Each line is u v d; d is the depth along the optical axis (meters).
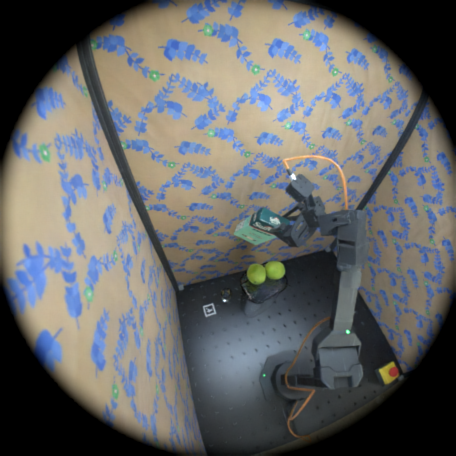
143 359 0.319
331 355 0.400
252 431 0.608
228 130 0.439
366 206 0.823
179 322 0.842
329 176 0.650
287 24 0.308
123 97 0.333
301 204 0.526
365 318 0.866
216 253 0.814
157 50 0.295
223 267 0.923
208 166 0.495
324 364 0.390
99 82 0.297
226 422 0.627
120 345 0.250
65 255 0.179
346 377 0.385
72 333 0.160
